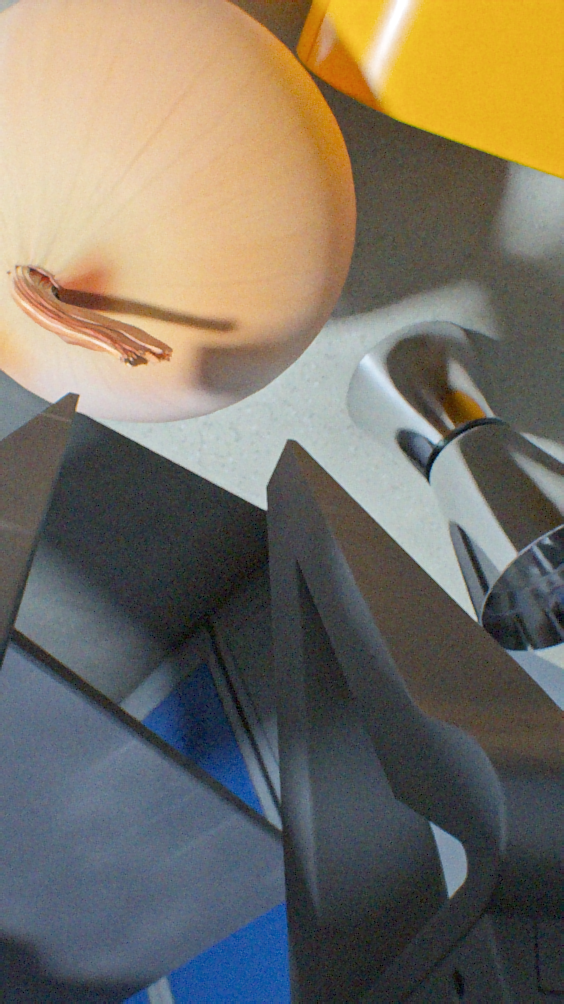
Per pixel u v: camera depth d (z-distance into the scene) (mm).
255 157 161
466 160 255
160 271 160
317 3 200
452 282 279
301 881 126
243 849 508
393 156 247
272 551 151
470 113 198
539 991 88
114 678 1791
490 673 115
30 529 112
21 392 1341
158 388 175
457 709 107
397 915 125
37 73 158
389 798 131
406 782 106
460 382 272
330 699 134
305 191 169
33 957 501
